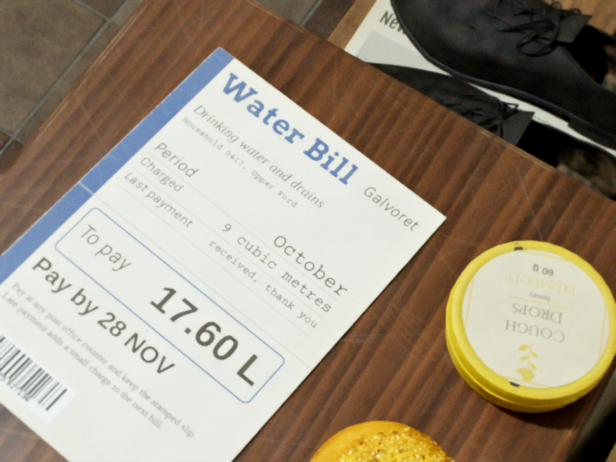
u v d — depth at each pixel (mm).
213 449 647
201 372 662
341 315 680
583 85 1203
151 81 728
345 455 621
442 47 1250
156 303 675
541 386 649
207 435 649
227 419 653
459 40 1238
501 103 1162
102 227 689
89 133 712
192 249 688
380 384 668
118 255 684
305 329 675
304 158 714
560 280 672
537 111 1264
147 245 687
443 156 723
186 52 737
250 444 651
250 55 739
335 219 701
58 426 645
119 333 667
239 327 673
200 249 688
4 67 1765
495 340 657
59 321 667
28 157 704
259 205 701
